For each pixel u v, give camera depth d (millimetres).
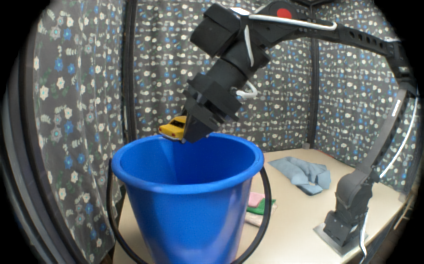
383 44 243
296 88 1068
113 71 598
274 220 516
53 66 210
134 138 839
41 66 182
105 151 536
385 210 438
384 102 602
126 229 462
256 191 687
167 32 796
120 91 779
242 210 295
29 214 105
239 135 1054
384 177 617
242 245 426
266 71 975
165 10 753
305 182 718
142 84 830
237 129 1042
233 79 256
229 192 251
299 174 743
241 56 247
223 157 443
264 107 1030
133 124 821
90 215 326
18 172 88
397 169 550
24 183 92
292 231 458
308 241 408
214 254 285
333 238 378
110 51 555
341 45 804
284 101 1065
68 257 127
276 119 1078
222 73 253
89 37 349
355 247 334
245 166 383
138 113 860
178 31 809
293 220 505
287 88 1058
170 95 896
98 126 495
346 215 363
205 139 455
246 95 223
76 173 297
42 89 196
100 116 504
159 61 821
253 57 249
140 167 393
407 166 480
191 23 820
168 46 821
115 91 632
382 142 315
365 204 324
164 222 247
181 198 229
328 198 593
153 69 834
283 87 1030
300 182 723
